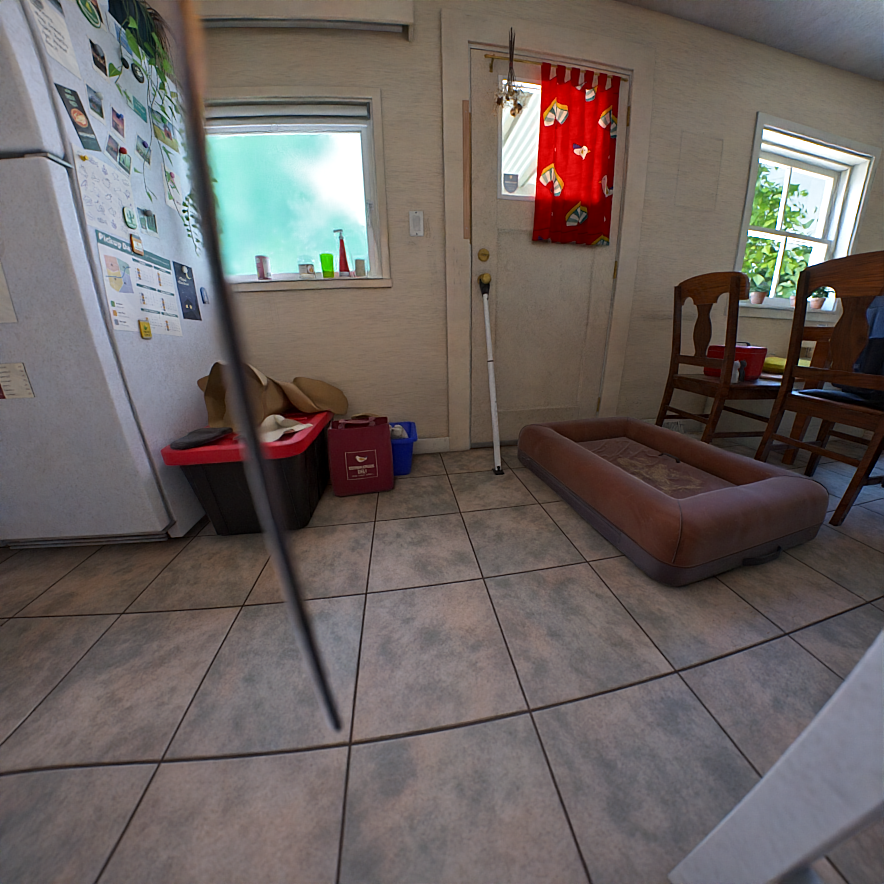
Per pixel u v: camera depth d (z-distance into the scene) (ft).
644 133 4.534
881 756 0.495
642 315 5.632
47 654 1.930
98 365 2.362
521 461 5.225
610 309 5.504
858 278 2.810
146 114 2.748
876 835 1.082
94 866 1.057
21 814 1.181
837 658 1.799
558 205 4.731
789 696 1.632
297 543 3.307
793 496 2.734
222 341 0.307
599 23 3.954
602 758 1.471
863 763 0.518
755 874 0.709
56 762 1.362
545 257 5.074
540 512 3.806
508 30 3.821
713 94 4.489
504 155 8.600
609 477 3.298
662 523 2.565
